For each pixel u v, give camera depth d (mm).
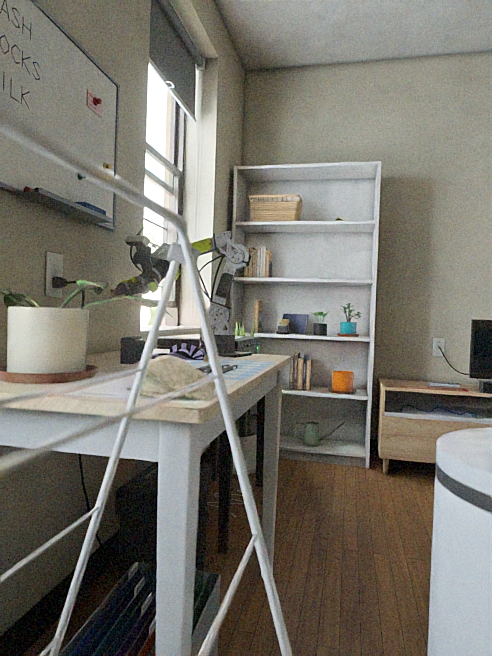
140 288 1450
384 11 2594
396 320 3074
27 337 828
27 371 829
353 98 3117
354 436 3115
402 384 2824
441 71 2998
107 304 1550
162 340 1763
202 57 2651
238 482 2499
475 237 2966
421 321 3041
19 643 1182
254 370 1135
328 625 1357
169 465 692
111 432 725
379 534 1948
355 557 1752
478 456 633
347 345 3118
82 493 1446
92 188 1424
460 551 627
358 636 1314
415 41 2861
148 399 706
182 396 734
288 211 2936
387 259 3082
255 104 3258
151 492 1277
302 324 3071
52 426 747
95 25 1416
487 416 2671
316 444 2969
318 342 3158
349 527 2003
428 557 1771
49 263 1237
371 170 2902
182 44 2447
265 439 1578
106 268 1535
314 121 3173
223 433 1733
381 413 2695
